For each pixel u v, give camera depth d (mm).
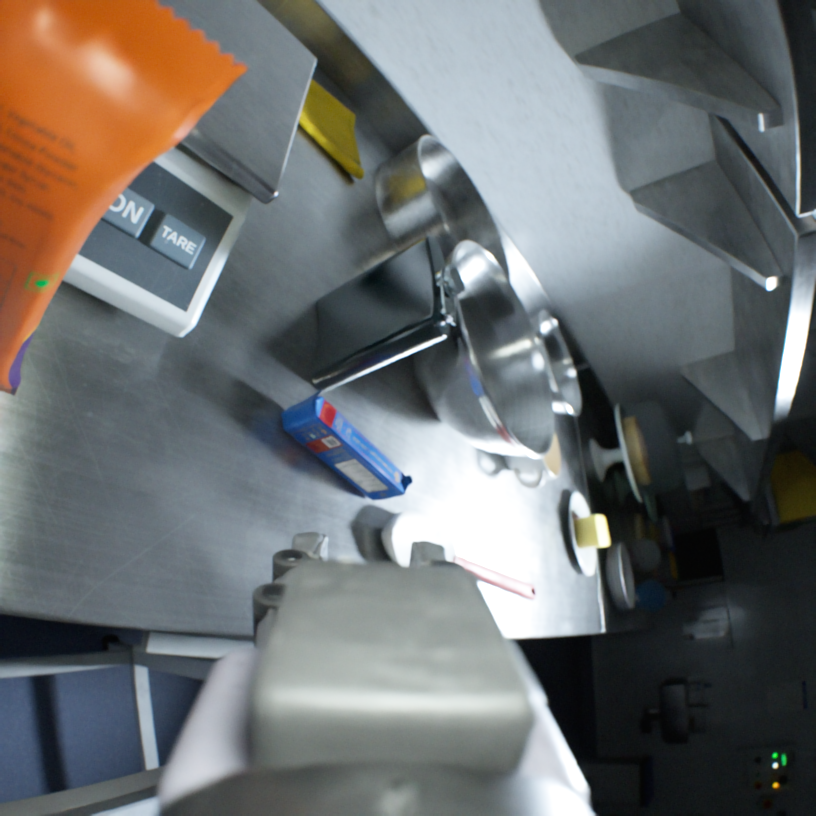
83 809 154
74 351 208
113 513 213
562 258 829
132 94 64
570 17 411
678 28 369
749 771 2501
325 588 64
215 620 248
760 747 2536
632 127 553
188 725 62
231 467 280
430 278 308
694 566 2120
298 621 55
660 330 1021
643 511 1971
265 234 344
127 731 899
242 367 302
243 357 305
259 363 316
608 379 1244
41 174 68
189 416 262
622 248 791
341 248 430
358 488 369
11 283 95
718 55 331
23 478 178
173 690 1021
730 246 541
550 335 833
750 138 397
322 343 366
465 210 679
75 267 187
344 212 449
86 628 890
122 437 224
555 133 580
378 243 493
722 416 1430
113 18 51
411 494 440
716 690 2913
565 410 743
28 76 51
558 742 66
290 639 51
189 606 237
